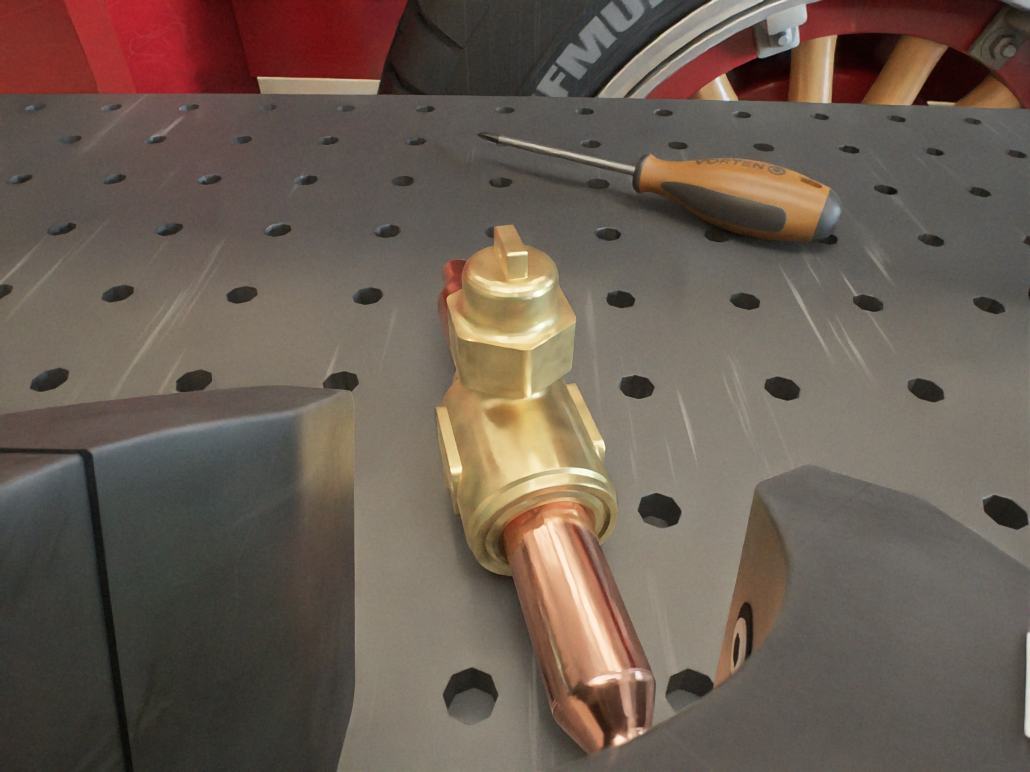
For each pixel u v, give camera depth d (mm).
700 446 208
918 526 60
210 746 70
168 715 63
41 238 297
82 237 298
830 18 592
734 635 59
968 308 266
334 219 313
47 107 421
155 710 61
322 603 90
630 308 262
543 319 151
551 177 350
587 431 173
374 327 251
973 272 287
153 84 639
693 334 251
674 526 185
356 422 213
